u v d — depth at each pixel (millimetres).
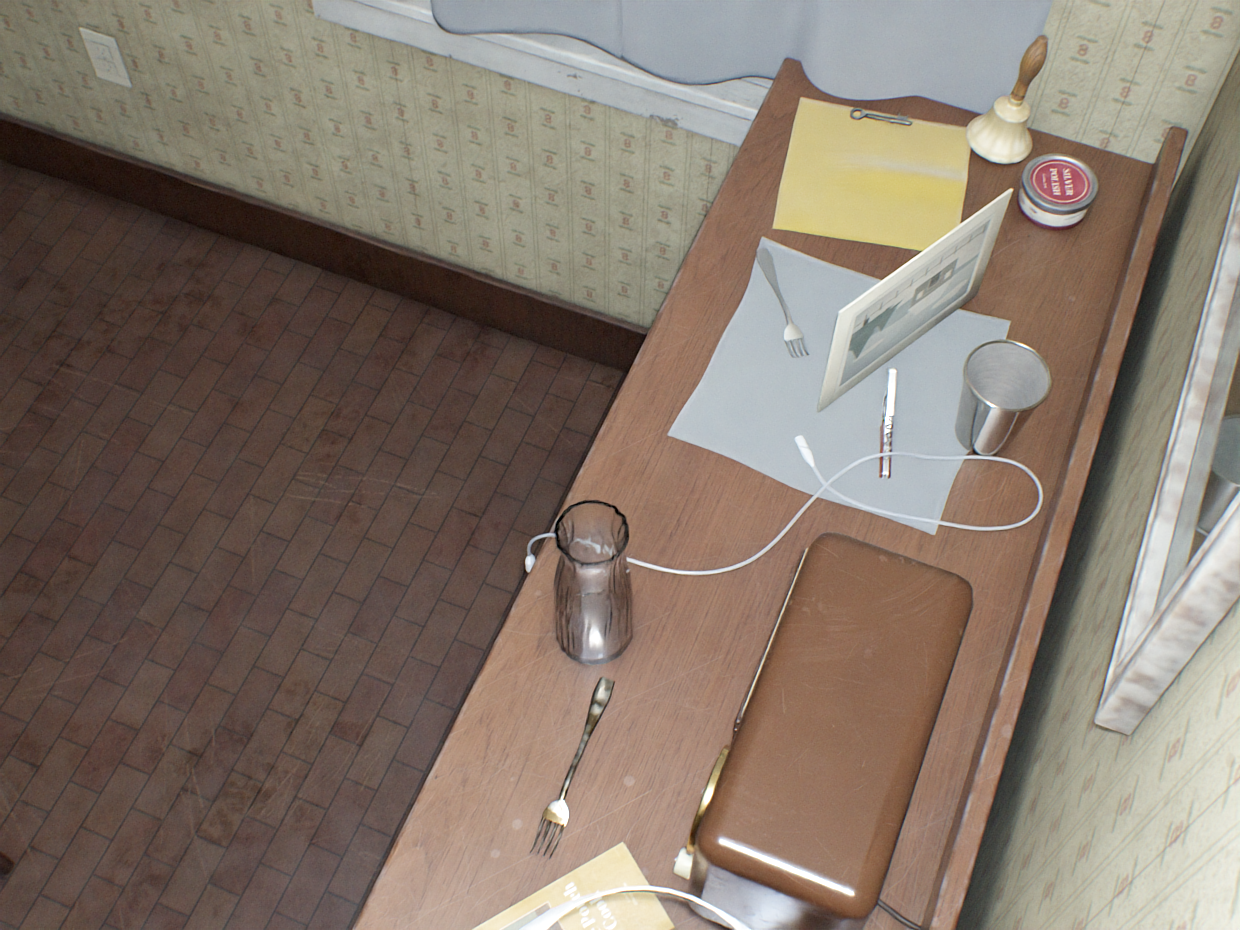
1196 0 1743
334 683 2489
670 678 1502
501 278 2748
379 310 2884
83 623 2543
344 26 2358
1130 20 1799
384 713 2463
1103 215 1814
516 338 2852
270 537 2629
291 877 2324
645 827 1424
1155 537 997
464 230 2672
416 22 2261
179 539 2626
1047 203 1770
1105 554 1374
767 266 1767
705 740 1469
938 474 1625
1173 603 831
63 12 2614
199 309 2883
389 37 2311
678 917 1381
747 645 1521
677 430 1652
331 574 2593
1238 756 689
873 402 1673
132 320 2869
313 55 2444
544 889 1347
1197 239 1524
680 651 1517
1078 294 1752
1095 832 960
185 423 2750
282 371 2810
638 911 1337
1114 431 1654
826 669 1291
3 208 3010
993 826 1483
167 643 2525
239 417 2757
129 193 2984
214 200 2883
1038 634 1441
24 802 2383
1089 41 1845
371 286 2914
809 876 1201
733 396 1675
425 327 2864
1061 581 1650
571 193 2472
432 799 1437
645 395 1676
